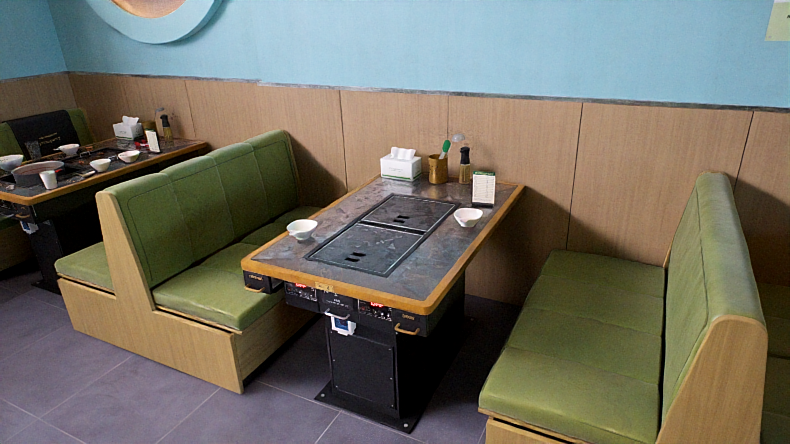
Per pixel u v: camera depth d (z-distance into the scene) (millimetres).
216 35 3321
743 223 2257
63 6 3881
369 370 2136
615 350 1883
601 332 1980
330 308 1918
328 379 2427
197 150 3781
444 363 2489
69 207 2875
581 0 2233
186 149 3521
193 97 3596
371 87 2841
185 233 2552
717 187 2033
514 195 2488
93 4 3627
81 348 2713
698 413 1360
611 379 1747
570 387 1707
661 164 2317
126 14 3518
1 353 2697
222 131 3593
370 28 2730
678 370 1436
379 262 1907
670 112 2223
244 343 2299
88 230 3221
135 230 2312
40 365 2595
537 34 2366
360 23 2746
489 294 3000
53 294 3239
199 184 2622
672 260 2218
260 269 1906
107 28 3755
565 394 1678
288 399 2314
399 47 2697
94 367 2566
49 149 3950
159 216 2419
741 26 2016
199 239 2636
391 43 2708
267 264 1918
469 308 2937
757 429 1304
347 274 1828
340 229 2189
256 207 2982
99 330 2721
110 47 3817
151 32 3475
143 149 3532
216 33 3315
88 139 4219
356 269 1855
